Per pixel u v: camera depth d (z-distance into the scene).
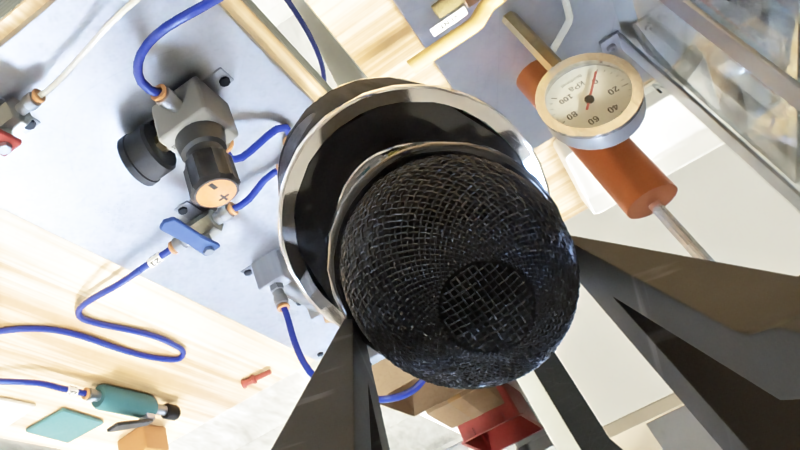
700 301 0.114
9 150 0.395
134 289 0.606
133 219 0.528
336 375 0.138
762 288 0.111
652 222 1.196
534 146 0.642
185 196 0.525
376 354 0.737
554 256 0.134
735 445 0.118
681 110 0.672
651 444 1.191
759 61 0.356
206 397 0.805
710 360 0.127
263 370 0.795
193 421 0.844
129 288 0.603
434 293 0.130
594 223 1.251
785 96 0.355
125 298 0.613
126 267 0.570
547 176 0.698
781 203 1.101
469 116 0.195
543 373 1.606
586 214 1.267
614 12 0.538
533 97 0.546
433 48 0.447
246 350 0.748
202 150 0.402
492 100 0.575
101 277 0.580
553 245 0.133
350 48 0.498
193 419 0.840
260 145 0.482
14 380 0.640
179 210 0.530
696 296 0.116
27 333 0.610
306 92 0.489
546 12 0.517
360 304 0.144
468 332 0.130
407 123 0.195
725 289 0.114
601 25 0.545
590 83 0.441
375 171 0.157
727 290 0.114
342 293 0.159
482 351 0.131
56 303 0.590
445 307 0.130
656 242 1.176
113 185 0.495
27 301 0.576
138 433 0.804
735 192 1.146
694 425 1.030
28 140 0.443
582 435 1.500
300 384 2.874
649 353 0.136
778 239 1.079
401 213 0.139
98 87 0.427
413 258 0.134
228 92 0.460
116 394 0.707
